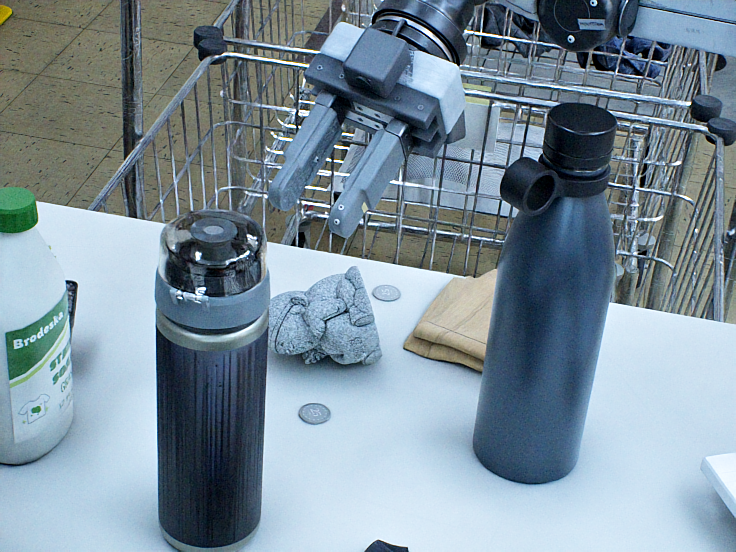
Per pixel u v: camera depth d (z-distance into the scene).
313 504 0.989
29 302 0.936
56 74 3.480
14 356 0.945
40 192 2.998
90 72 3.503
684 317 1.221
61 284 0.968
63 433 1.026
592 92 1.939
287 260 1.252
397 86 0.927
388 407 1.087
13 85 3.413
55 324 0.969
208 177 3.103
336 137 0.957
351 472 1.020
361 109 0.943
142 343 1.133
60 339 0.982
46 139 3.196
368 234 2.949
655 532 0.990
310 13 3.916
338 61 0.944
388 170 0.928
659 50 2.678
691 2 0.913
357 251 2.890
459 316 1.166
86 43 3.645
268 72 3.576
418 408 1.088
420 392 1.105
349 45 0.947
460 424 1.075
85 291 1.189
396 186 2.239
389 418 1.075
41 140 3.191
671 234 2.336
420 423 1.073
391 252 2.896
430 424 1.073
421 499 1.001
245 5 2.254
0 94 3.368
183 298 0.823
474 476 1.026
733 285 1.669
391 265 1.258
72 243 1.251
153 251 1.249
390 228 2.694
